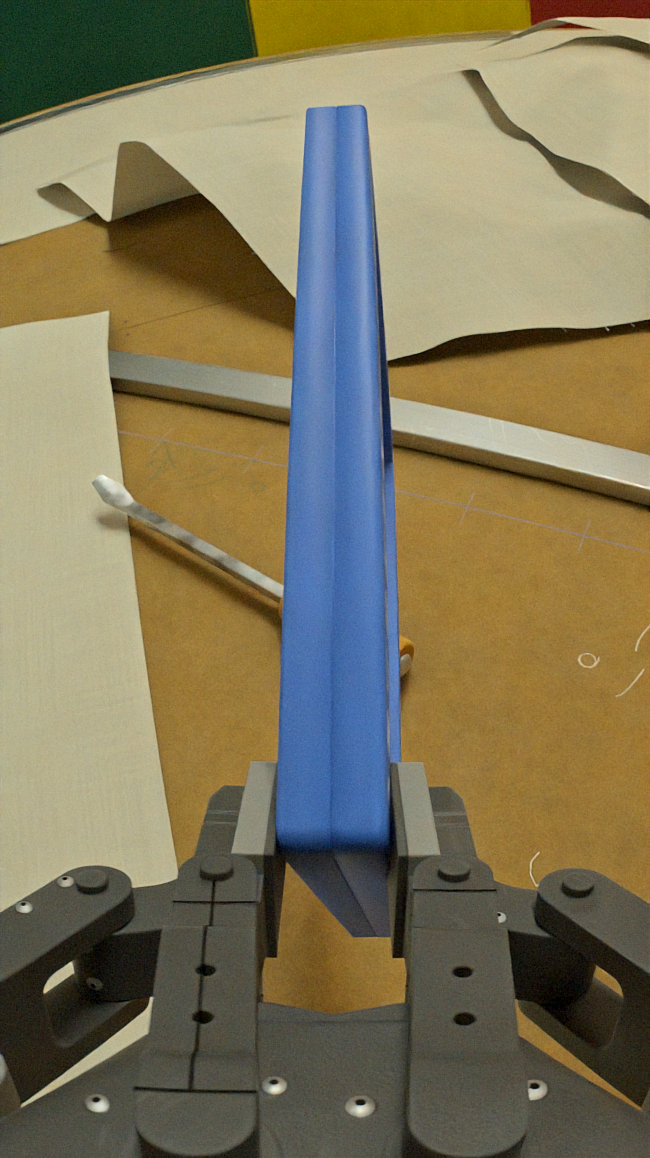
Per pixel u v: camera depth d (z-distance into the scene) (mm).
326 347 188
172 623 641
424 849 136
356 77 1568
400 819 146
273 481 732
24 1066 101
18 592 679
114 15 2410
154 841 521
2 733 587
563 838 491
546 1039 408
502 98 1216
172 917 115
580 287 838
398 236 874
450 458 728
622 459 679
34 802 545
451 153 1046
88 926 113
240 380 807
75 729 584
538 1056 88
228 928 106
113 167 1213
